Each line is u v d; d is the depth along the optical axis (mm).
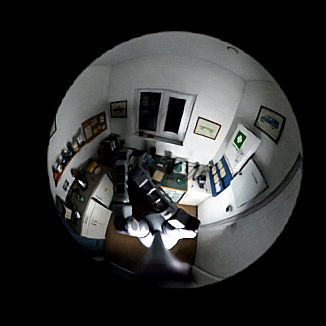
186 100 1035
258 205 379
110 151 1337
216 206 1024
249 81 353
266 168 382
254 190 424
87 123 656
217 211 947
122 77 626
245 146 595
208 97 868
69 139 345
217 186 1117
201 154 1566
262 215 271
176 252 847
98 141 1093
